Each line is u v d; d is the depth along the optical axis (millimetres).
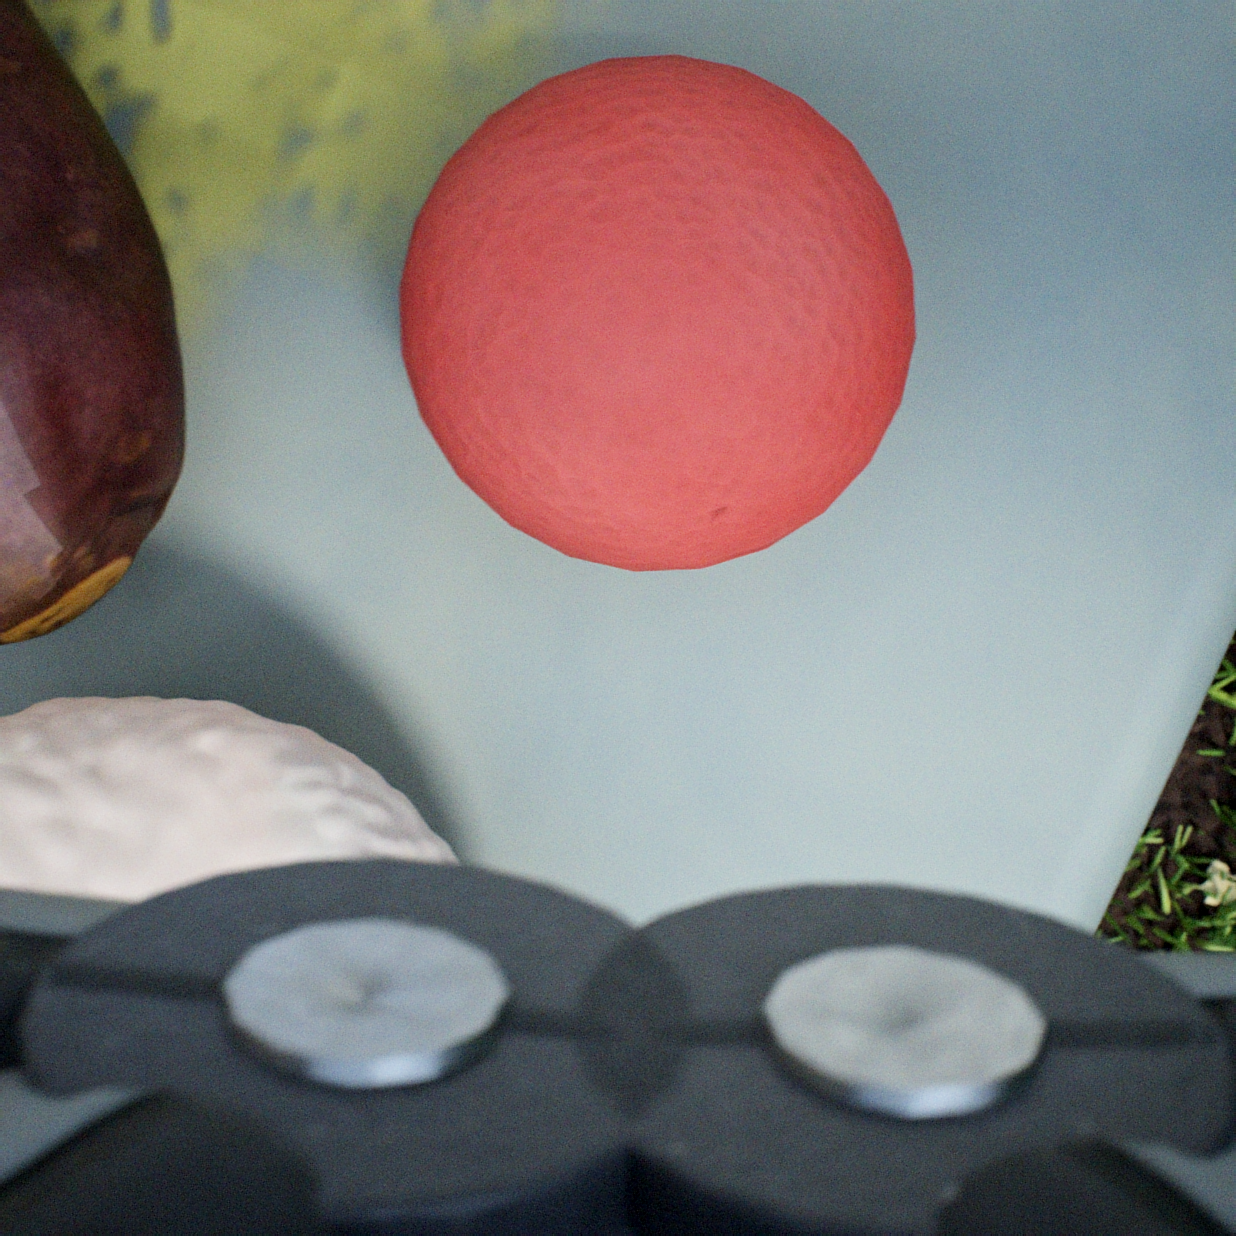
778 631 304
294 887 57
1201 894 1018
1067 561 300
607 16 303
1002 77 298
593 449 244
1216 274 296
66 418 260
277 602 311
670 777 306
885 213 256
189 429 311
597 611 306
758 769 305
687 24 302
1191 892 1017
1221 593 299
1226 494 297
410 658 309
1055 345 299
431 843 263
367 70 305
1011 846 302
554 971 54
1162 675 300
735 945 55
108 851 231
